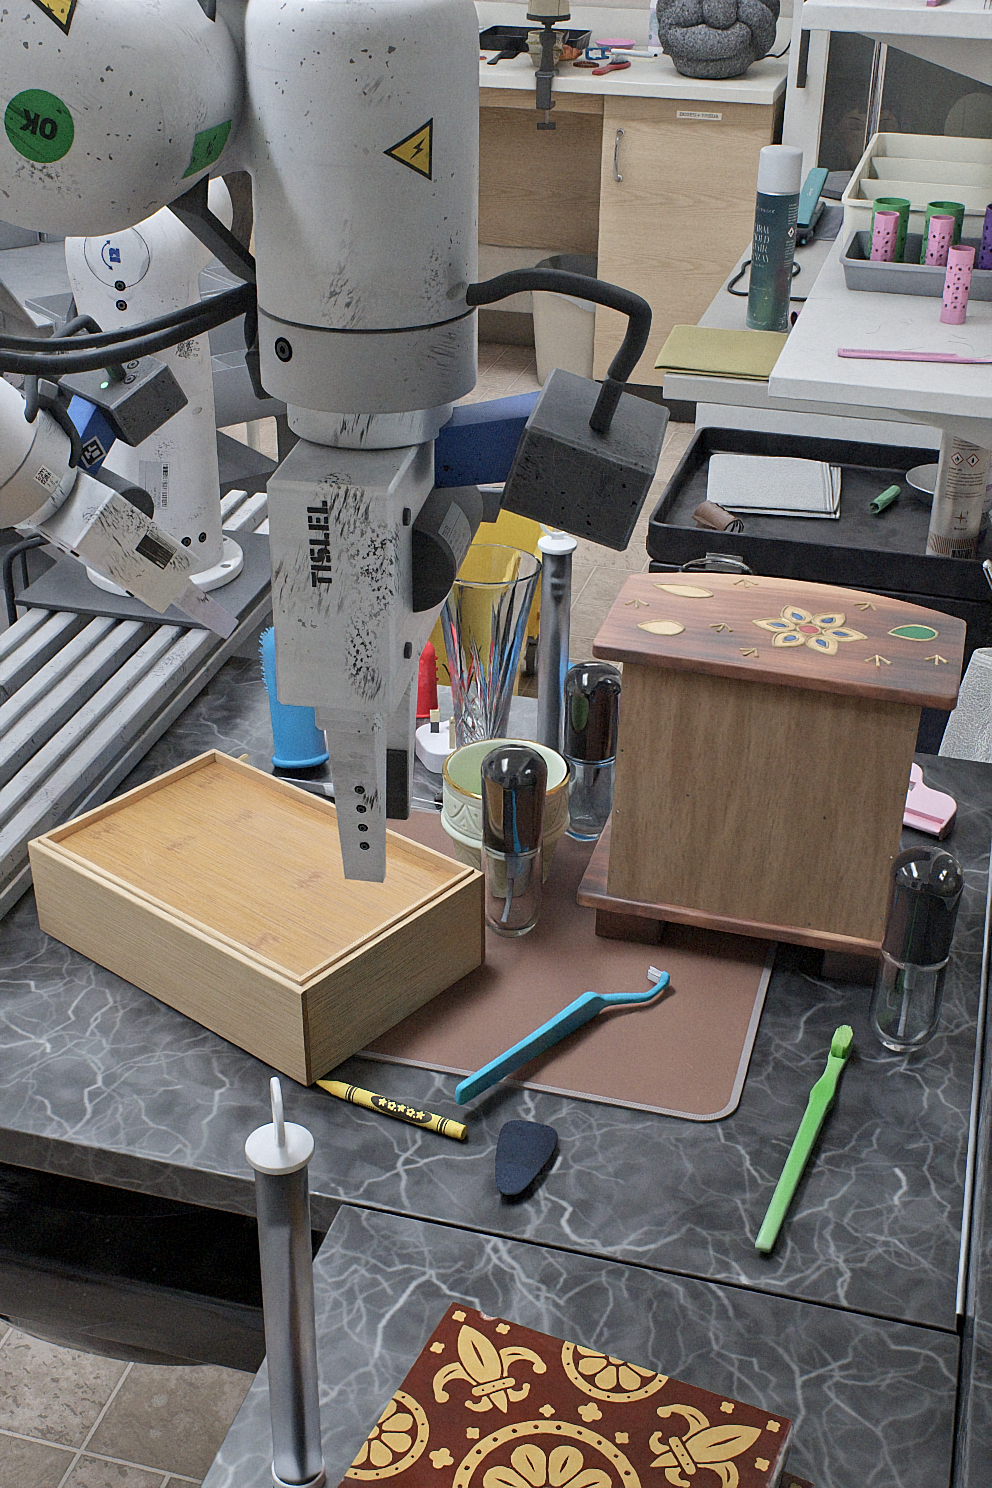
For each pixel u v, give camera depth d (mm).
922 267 1655
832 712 990
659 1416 733
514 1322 841
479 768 1168
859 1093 987
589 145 5037
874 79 3164
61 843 1087
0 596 2332
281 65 556
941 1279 868
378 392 598
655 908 1075
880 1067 1006
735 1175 929
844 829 1022
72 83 517
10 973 1072
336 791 675
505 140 5093
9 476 1047
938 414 1538
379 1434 723
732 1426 729
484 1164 934
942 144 2067
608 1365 755
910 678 978
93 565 1098
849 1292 860
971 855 1199
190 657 1358
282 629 617
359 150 560
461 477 633
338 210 570
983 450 1878
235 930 1008
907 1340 835
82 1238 1064
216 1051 1011
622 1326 840
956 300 1585
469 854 1132
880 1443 784
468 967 1070
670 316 4648
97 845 1085
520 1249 882
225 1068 998
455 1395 741
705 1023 1035
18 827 1138
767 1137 955
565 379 646
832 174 3293
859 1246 887
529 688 3457
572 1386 745
